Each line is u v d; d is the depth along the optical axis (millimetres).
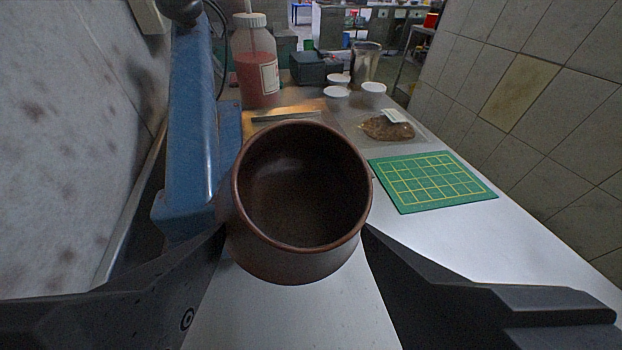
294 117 391
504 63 1339
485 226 307
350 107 561
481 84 1493
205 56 266
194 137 211
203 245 95
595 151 1033
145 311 65
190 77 243
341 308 227
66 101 183
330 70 637
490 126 1480
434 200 336
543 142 1217
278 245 90
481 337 54
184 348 199
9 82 142
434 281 72
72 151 180
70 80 191
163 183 296
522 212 328
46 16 178
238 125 373
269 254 100
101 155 212
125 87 271
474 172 391
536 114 1227
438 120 1897
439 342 68
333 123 383
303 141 144
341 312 224
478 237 294
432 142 457
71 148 180
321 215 164
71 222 169
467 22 1516
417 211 320
